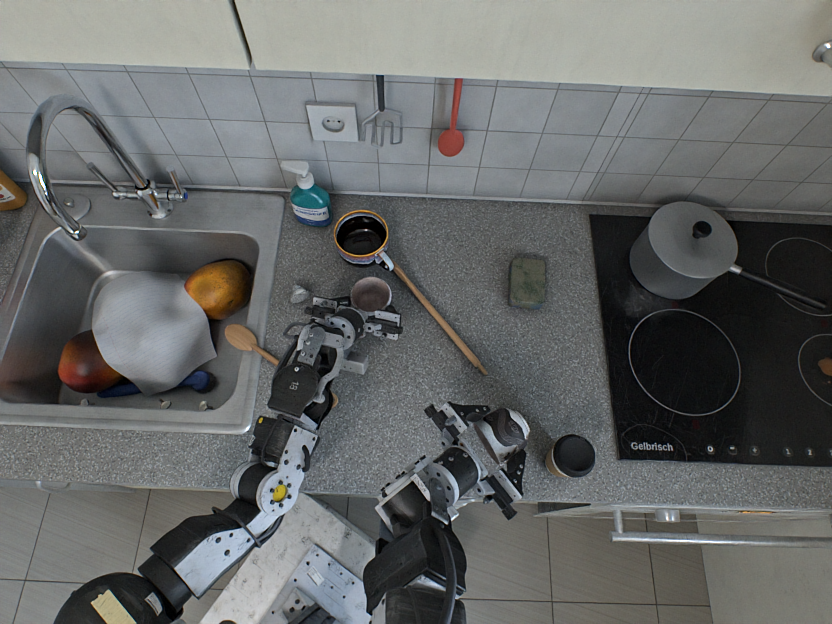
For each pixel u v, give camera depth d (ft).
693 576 5.409
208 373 3.620
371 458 2.919
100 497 5.586
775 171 3.263
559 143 3.108
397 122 2.996
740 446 2.971
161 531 5.467
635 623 5.228
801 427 3.022
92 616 1.706
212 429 2.950
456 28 1.266
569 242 3.510
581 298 3.345
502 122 2.967
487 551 5.465
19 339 3.229
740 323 3.279
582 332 3.252
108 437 2.931
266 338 3.189
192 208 3.542
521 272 3.291
